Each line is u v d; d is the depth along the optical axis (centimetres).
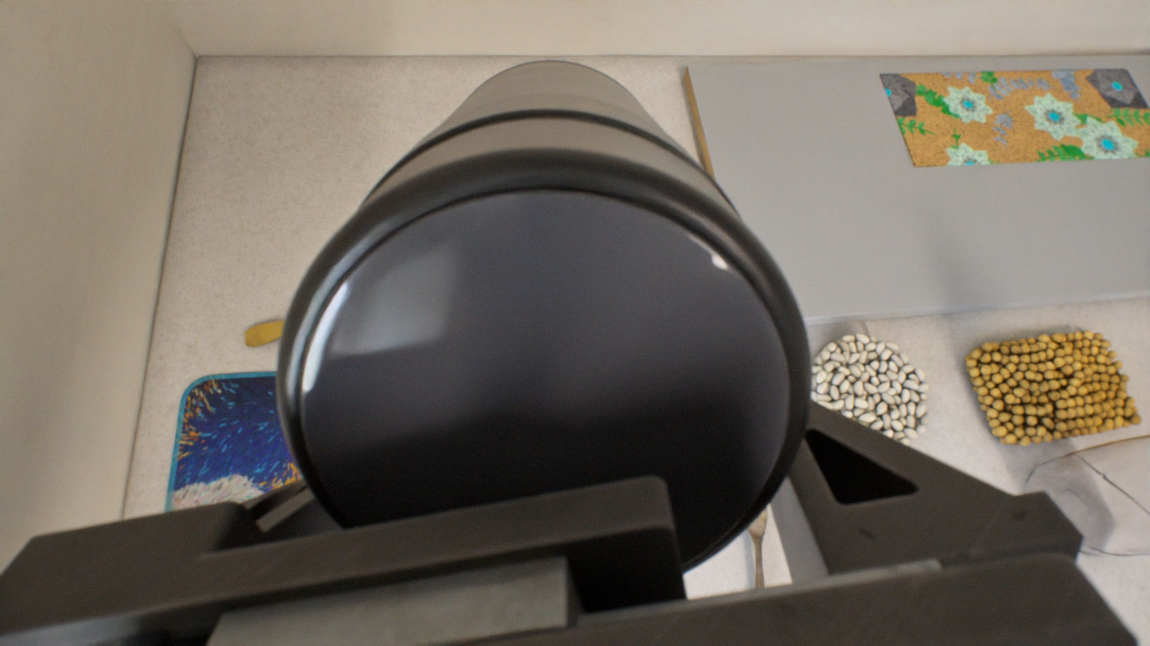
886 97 69.0
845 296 58.8
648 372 8.9
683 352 8.8
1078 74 72.9
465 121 10.6
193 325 53.7
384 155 62.1
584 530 6.9
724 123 65.4
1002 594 5.4
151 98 55.8
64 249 43.3
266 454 50.1
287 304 55.2
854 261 60.4
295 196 59.4
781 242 60.4
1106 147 68.9
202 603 7.2
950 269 61.1
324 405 9.0
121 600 7.5
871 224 62.3
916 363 58.9
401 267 8.2
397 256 8.1
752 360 8.9
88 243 45.9
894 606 5.5
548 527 7.0
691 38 69.1
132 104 52.7
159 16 57.9
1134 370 60.8
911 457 9.9
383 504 9.8
